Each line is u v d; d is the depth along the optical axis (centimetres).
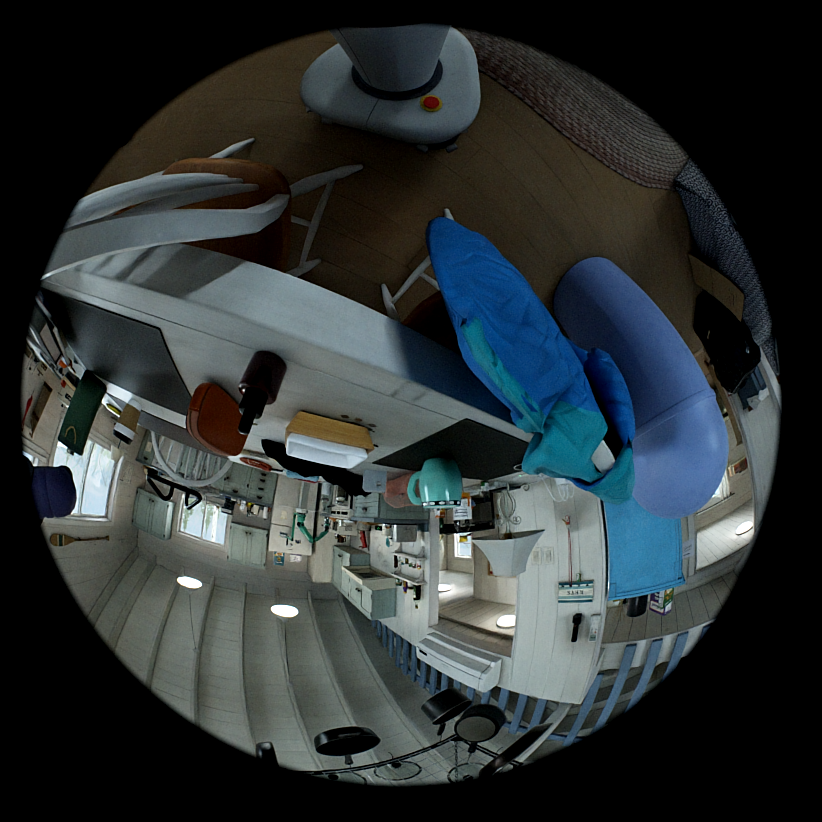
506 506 83.3
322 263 75.5
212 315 13.5
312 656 165.5
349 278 82.7
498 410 29.9
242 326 15.1
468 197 51.4
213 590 199.2
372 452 43.3
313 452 32.7
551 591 80.5
